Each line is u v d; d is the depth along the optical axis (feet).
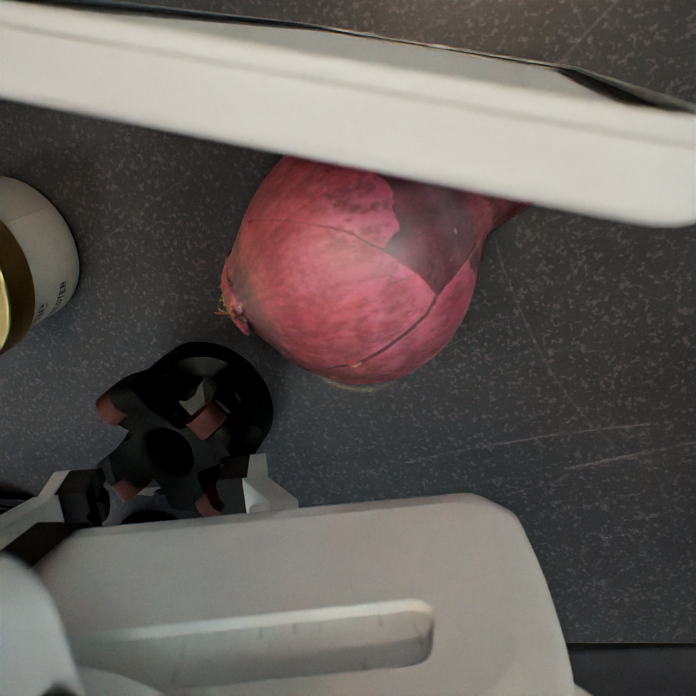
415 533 0.482
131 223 0.778
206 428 0.695
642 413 0.719
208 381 0.736
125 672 0.386
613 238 0.646
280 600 0.424
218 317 0.805
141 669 0.387
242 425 0.732
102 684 0.327
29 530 0.511
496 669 0.361
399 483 0.847
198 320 0.815
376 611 0.419
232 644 0.402
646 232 0.635
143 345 0.854
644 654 1.556
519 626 0.390
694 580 0.797
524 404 0.751
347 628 0.409
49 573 0.463
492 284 0.698
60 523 0.522
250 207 0.537
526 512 0.816
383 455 0.834
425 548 0.465
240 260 0.540
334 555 0.464
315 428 0.842
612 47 0.575
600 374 0.711
